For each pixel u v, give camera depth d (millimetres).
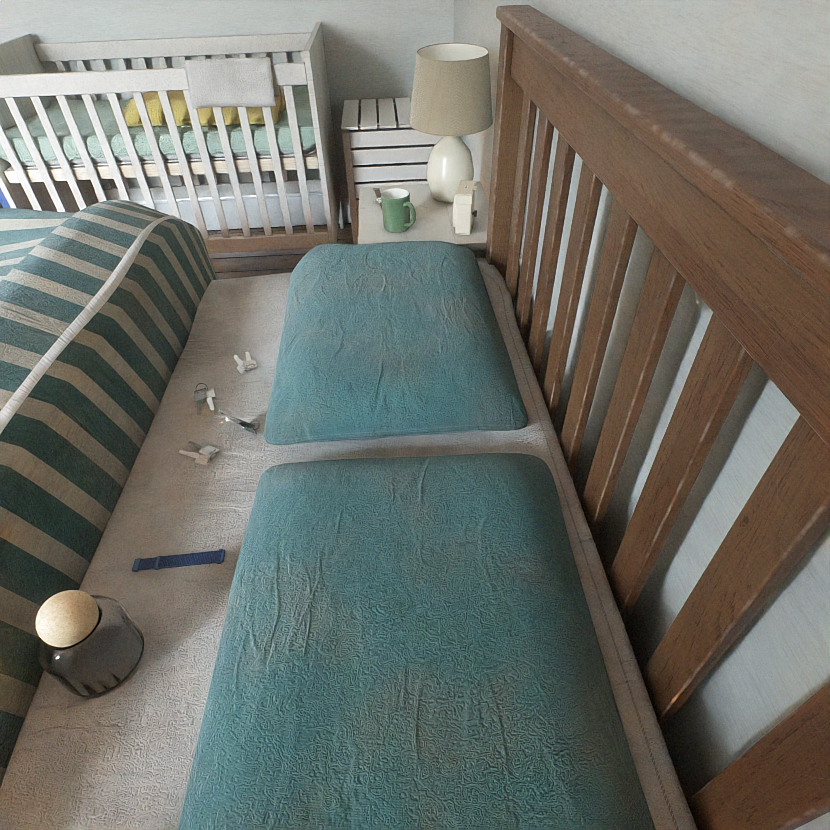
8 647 663
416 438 990
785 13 468
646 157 575
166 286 1185
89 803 593
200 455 967
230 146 2083
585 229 789
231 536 845
